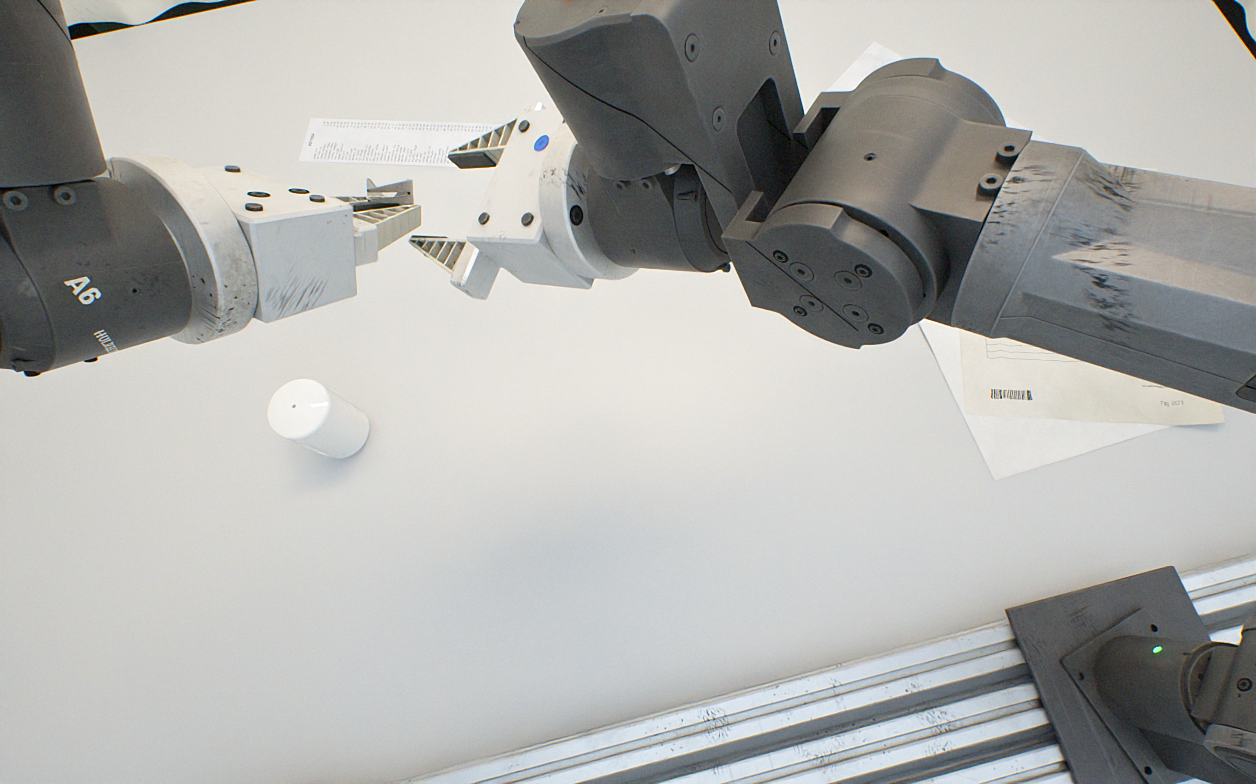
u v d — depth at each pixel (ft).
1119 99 2.130
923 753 1.455
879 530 1.715
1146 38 2.207
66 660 1.694
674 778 1.466
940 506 1.728
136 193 0.689
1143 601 1.521
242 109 2.271
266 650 1.681
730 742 1.482
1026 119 2.120
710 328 1.925
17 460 1.880
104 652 1.696
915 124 0.563
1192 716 1.201
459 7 2.385
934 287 0.569
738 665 1.622
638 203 0.746
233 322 0.786
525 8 0.632
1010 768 1.439
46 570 1.772
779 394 1.849
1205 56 2.172
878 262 0.538
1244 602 1.529
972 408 1.806
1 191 0.554
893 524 1.718
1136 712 1.346
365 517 1.783
